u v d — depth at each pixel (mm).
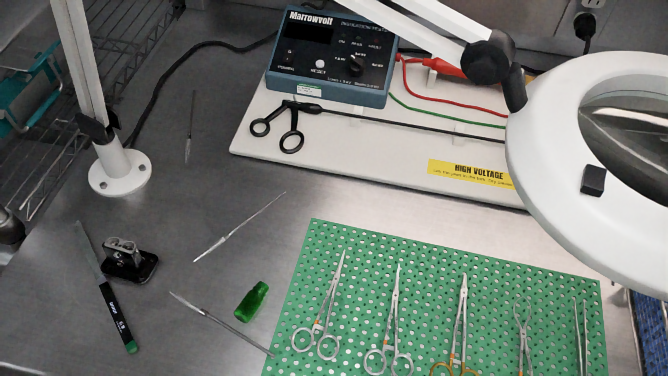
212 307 618
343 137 777
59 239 668
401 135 784
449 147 772
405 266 661
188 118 812
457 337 605
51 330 594
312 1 969
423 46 358
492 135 791
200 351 585
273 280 644
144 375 567
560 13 834
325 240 680
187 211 703
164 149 770
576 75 367
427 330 609
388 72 805
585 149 321
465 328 602
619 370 590
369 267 658
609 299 645
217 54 911
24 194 960
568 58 941
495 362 588
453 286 646
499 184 731
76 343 586
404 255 671
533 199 324
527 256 679
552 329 615
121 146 699
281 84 821
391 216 710
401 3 341
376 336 604
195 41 932
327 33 833
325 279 645
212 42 925
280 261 660
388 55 815
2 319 600
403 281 642
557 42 926
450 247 683
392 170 740
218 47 924
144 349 584
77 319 603
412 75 871
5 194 958
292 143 765
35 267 642
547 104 349
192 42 930
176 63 884
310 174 751
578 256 313
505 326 615
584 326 607
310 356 585
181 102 833
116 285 631
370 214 711
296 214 706
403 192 737
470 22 340
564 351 599
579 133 329
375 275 651
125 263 620
